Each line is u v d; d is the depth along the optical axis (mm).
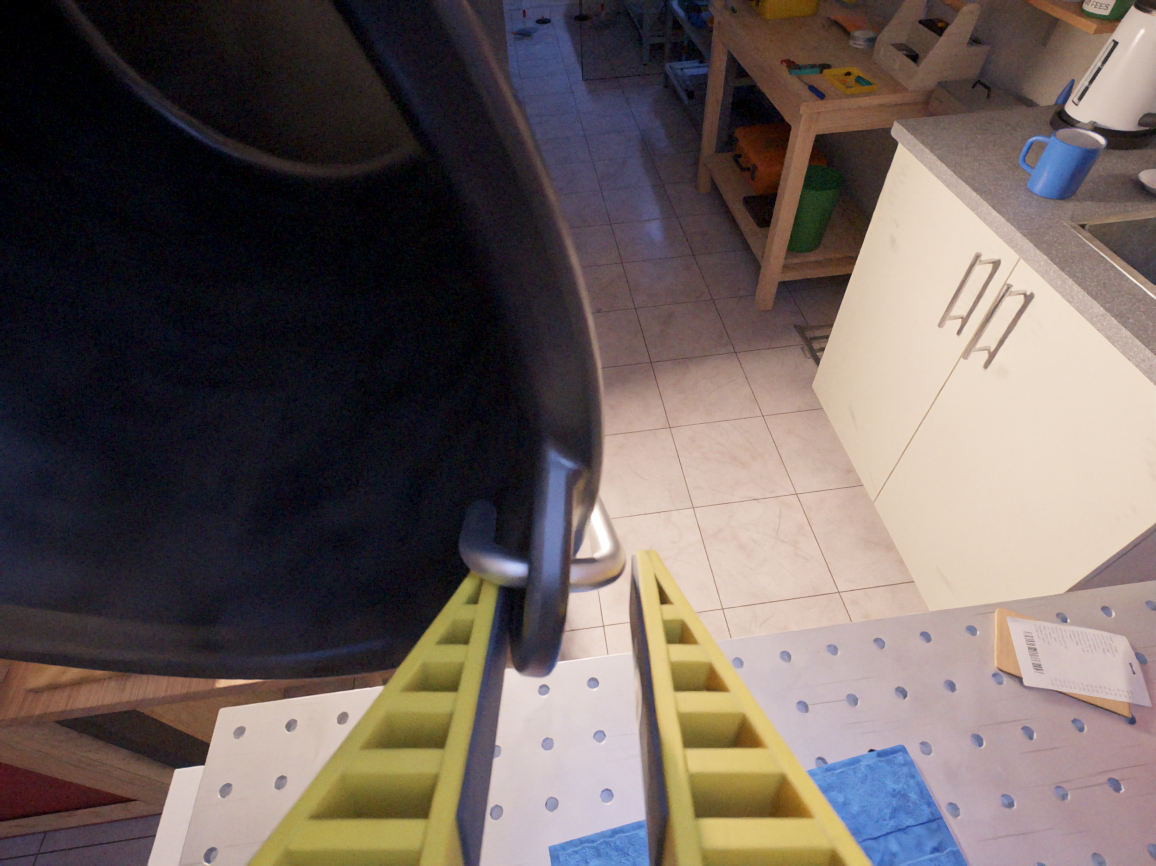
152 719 909
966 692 595
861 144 2374
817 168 2124
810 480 1763
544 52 4170
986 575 1202
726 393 2002
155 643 218
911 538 1448
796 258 2181
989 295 1102
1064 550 1005
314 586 216
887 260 1406
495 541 146
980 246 1109
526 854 522
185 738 978
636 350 2155
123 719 853
